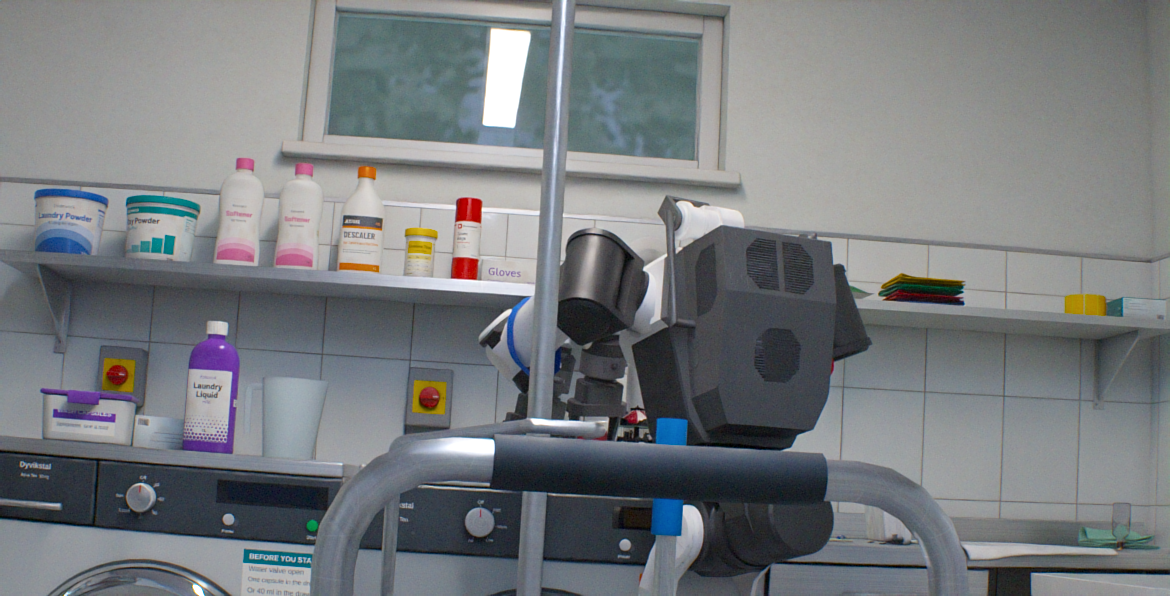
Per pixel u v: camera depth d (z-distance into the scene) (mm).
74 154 3354
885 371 3408
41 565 2540
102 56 3389
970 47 3538
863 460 3377
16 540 2543
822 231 3449
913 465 3383
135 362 3228
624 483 773
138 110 3378
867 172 3476
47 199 3119
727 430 2172
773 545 2044
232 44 3414
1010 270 3462
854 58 3512
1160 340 3415
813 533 2052
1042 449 3409
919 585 2723
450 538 2592
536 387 1392
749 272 2154
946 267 3452
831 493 790
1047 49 3552
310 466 2594
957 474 3388
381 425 3314
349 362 3328
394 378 3330
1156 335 3318
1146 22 3584
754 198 3448
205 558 2563
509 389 3344
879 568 2722
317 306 3340
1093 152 3525
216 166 3373
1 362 3272
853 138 3485
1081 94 3543
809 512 2059
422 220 3382
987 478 3391
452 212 3390
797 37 3509
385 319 3347
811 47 3508
